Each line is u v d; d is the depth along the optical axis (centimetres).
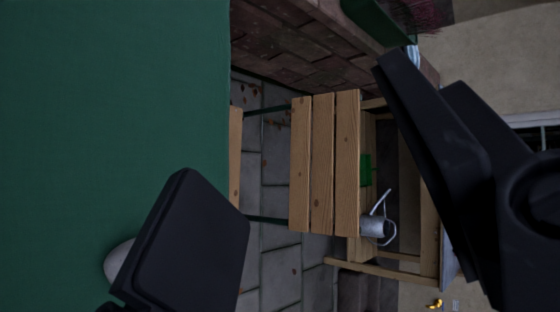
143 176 50.7
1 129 35.5
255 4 103.3
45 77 39.8
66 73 42.0
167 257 6.3
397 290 236.2
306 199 88.2
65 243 41.0
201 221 7.7
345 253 240.3
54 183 40.4
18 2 36.4
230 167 101.6
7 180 35.9
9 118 36.3
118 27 48.0
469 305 196.8
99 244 44.7
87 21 44.2
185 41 57.8
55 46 40.8
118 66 48.0
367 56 143.6
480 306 191.5
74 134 42.8
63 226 41.0
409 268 230.9
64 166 41.6
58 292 39.7
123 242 47.6
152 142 52.2
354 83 191.1
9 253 35.3
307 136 90.1
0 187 35.2
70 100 42.4
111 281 42.8
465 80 208.6
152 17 52.7
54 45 40.7
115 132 47.5
